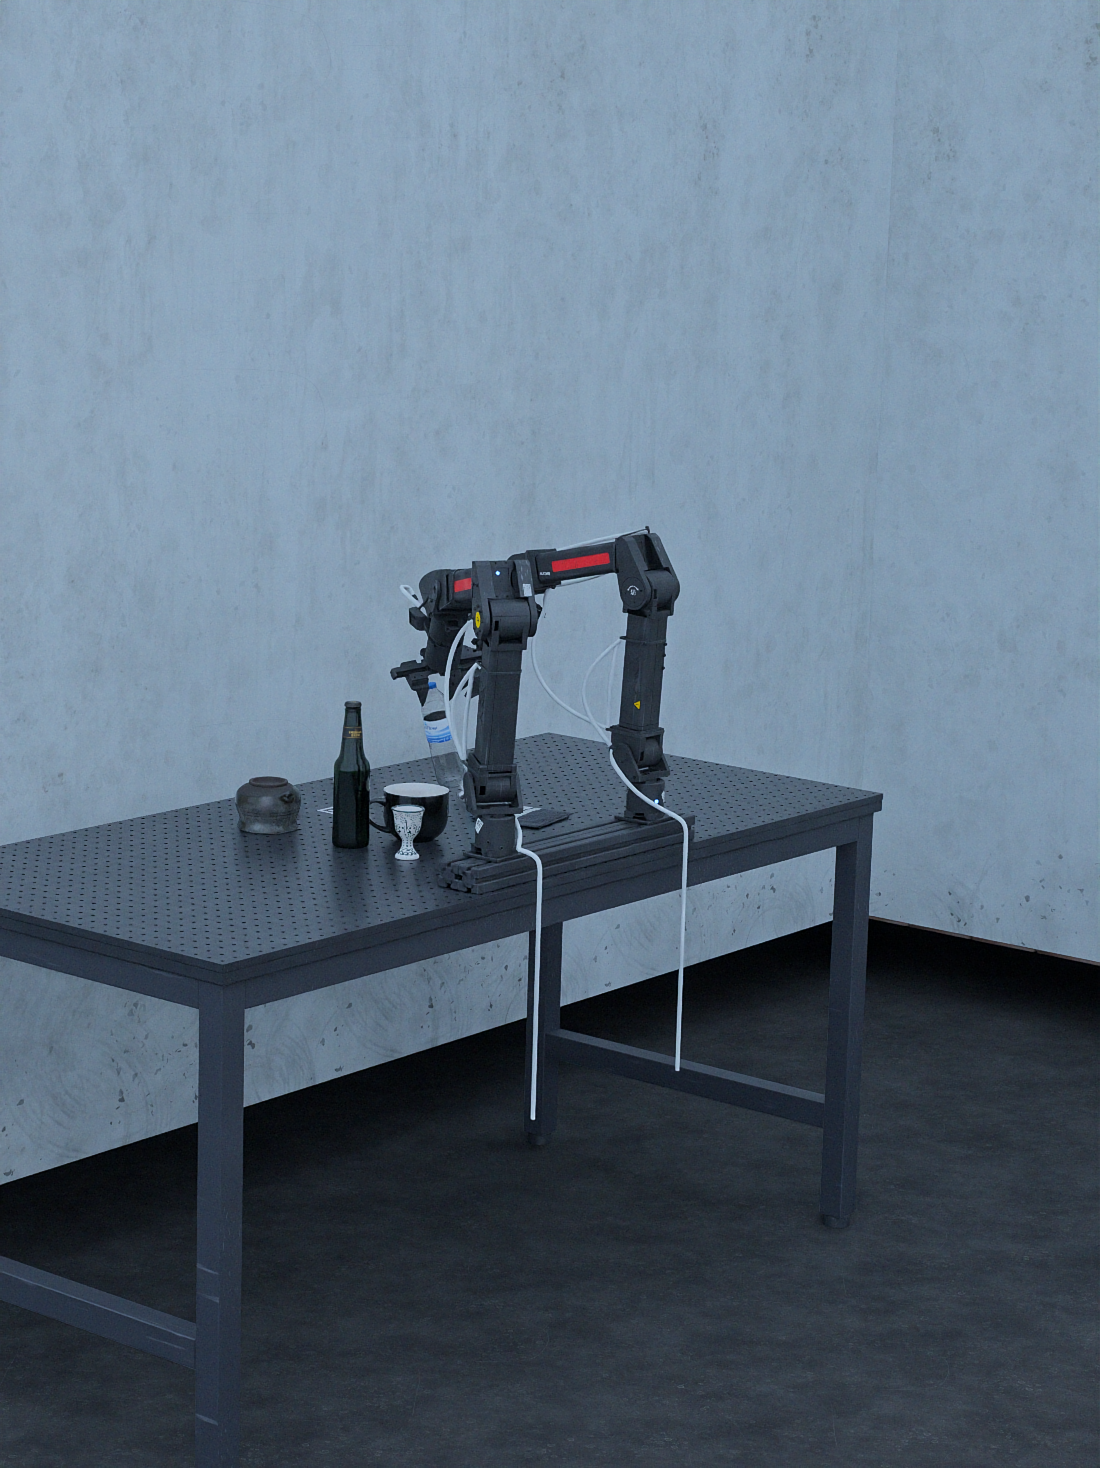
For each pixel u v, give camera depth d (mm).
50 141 5410
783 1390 5314
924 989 7683
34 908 4974
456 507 6341
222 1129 4760
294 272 5902
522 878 5209
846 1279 5813
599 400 6642
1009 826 7385
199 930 4876
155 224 5620
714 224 6860
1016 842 7379
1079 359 7126
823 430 7280
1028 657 7299
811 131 7085
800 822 5760
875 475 7468
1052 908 7346
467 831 5557
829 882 7556
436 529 6304
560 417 6552
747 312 6995
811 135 7087
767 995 7594
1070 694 7247
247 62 5737
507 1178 6290
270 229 5839
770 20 6913
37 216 5411
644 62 6602
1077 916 7310
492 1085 6863
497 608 5088
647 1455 5049
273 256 5854
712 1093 6205
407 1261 5839
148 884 5139
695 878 5562
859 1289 5767
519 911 5212
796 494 7233
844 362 7307
